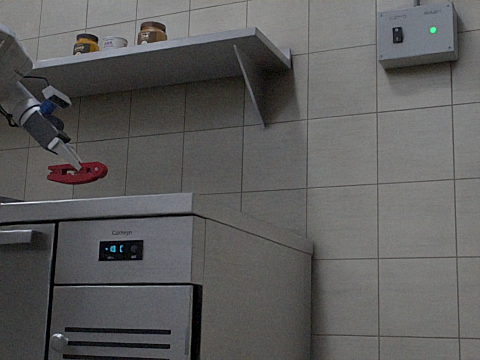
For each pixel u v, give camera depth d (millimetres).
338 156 2033
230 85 2221
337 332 1936
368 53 2057
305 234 2027
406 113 1977
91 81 2290
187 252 1372
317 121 2079
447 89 1944
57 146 1717
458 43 1956
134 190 2288
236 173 2153
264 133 2141
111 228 1453
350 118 2040
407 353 1852
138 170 2297
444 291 1845
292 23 2175
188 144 2240
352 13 2101
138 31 2405
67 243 1490
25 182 2475
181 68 2158
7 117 1761
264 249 1686
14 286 1518
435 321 1839
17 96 1769
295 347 1833
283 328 1766
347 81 2066
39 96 2450
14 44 1716
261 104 2116
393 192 1949
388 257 1920
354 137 2024
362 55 2063
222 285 1475
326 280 1976
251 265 1613
